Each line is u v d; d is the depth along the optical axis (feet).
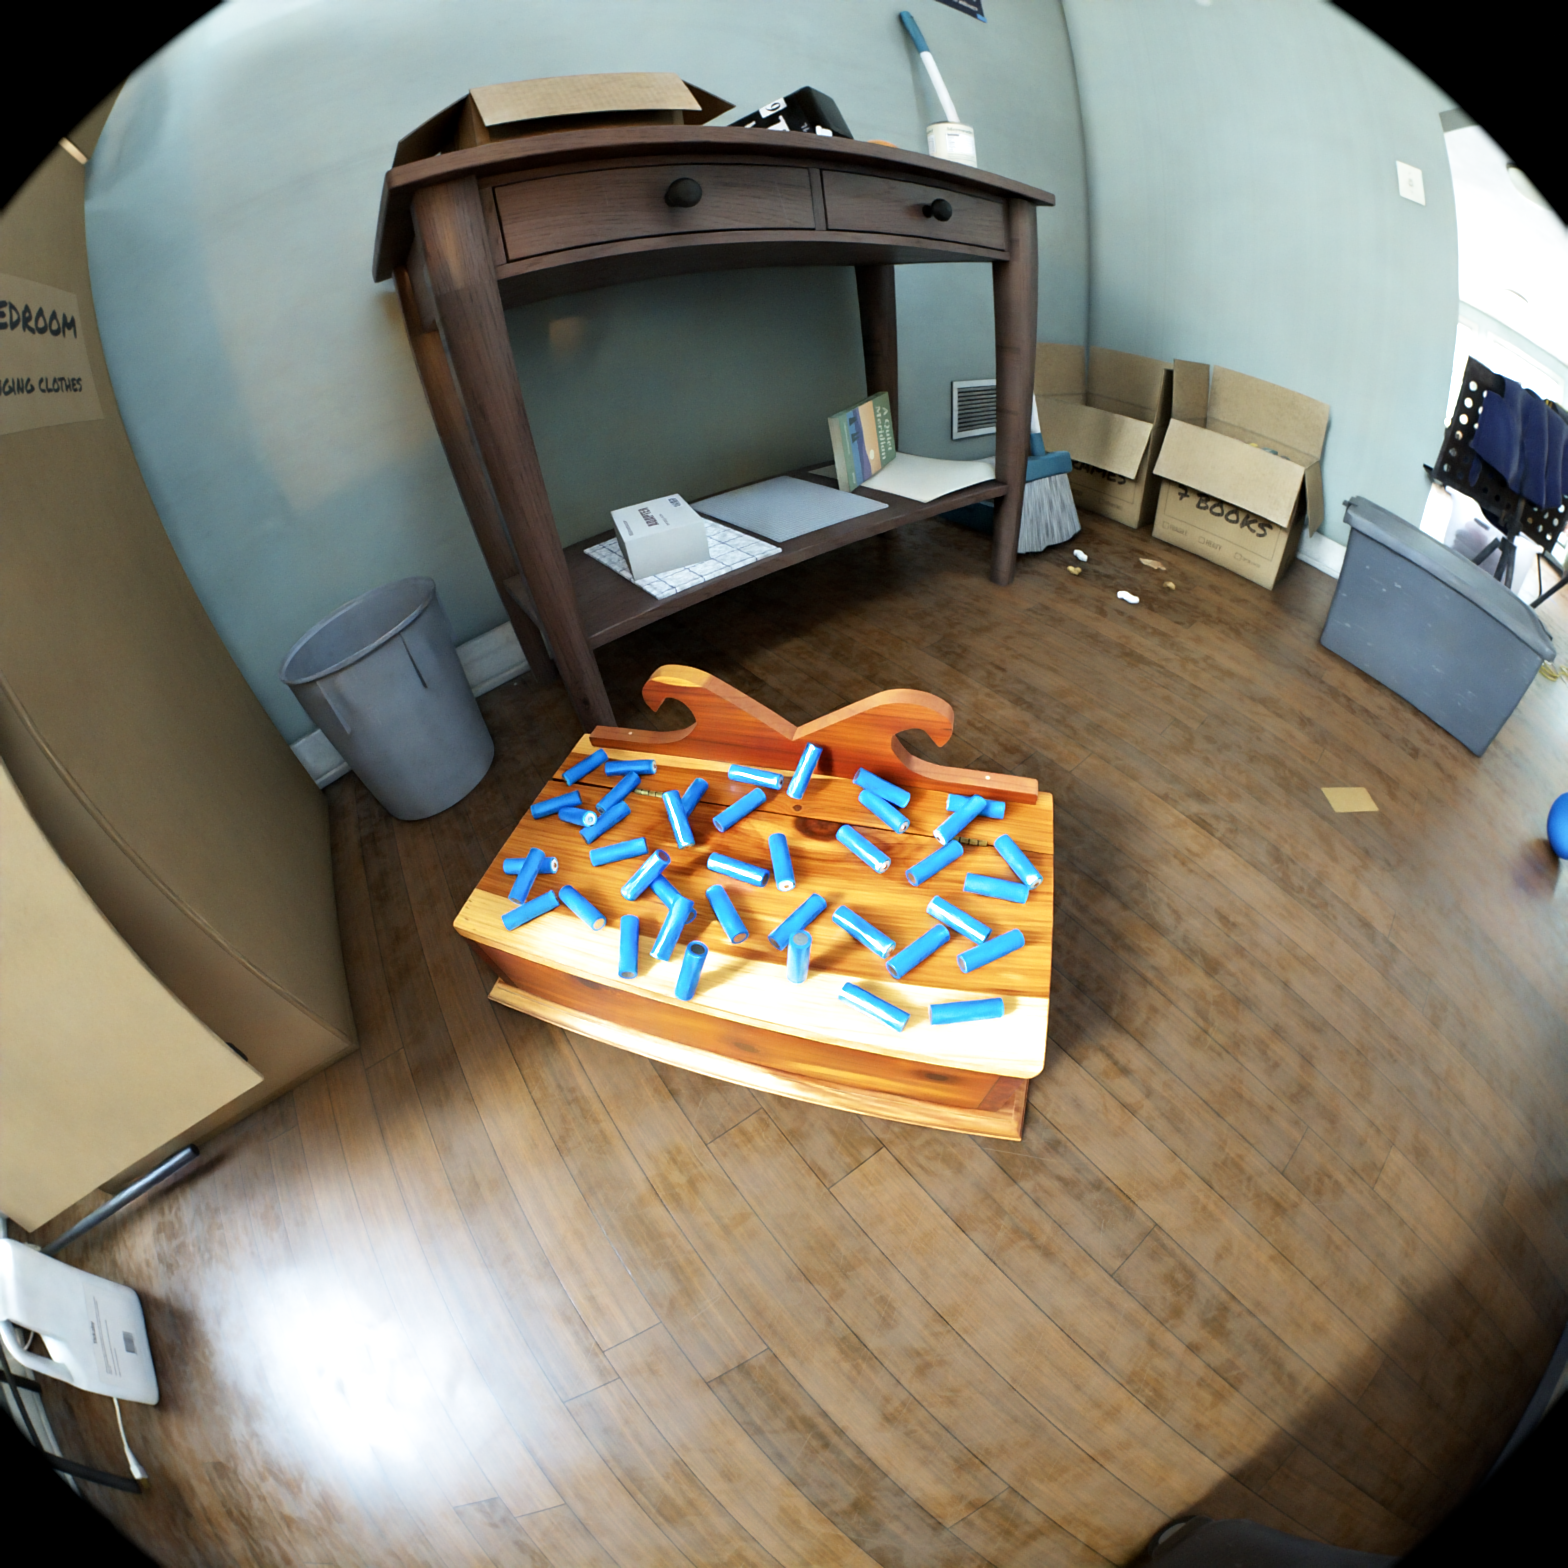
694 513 2.275
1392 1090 1.087
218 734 1.607
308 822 2.235
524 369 2.242
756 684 2.820
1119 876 1.860
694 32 1.162
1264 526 3.003
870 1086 1.427
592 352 2.374
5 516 0.403
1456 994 1.187
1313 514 2.764
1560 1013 0.848
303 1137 1.424
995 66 1.755
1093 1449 0.699
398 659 1.949
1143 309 3.493
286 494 1.883
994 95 1.988
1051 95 2.049
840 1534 0.644
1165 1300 0.942
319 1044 1.545
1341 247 1.549
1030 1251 1.130
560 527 2.892
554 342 2.233
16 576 0.489
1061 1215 1.178
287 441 1.741
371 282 1.512
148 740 1.098
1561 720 1.959
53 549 0.647
